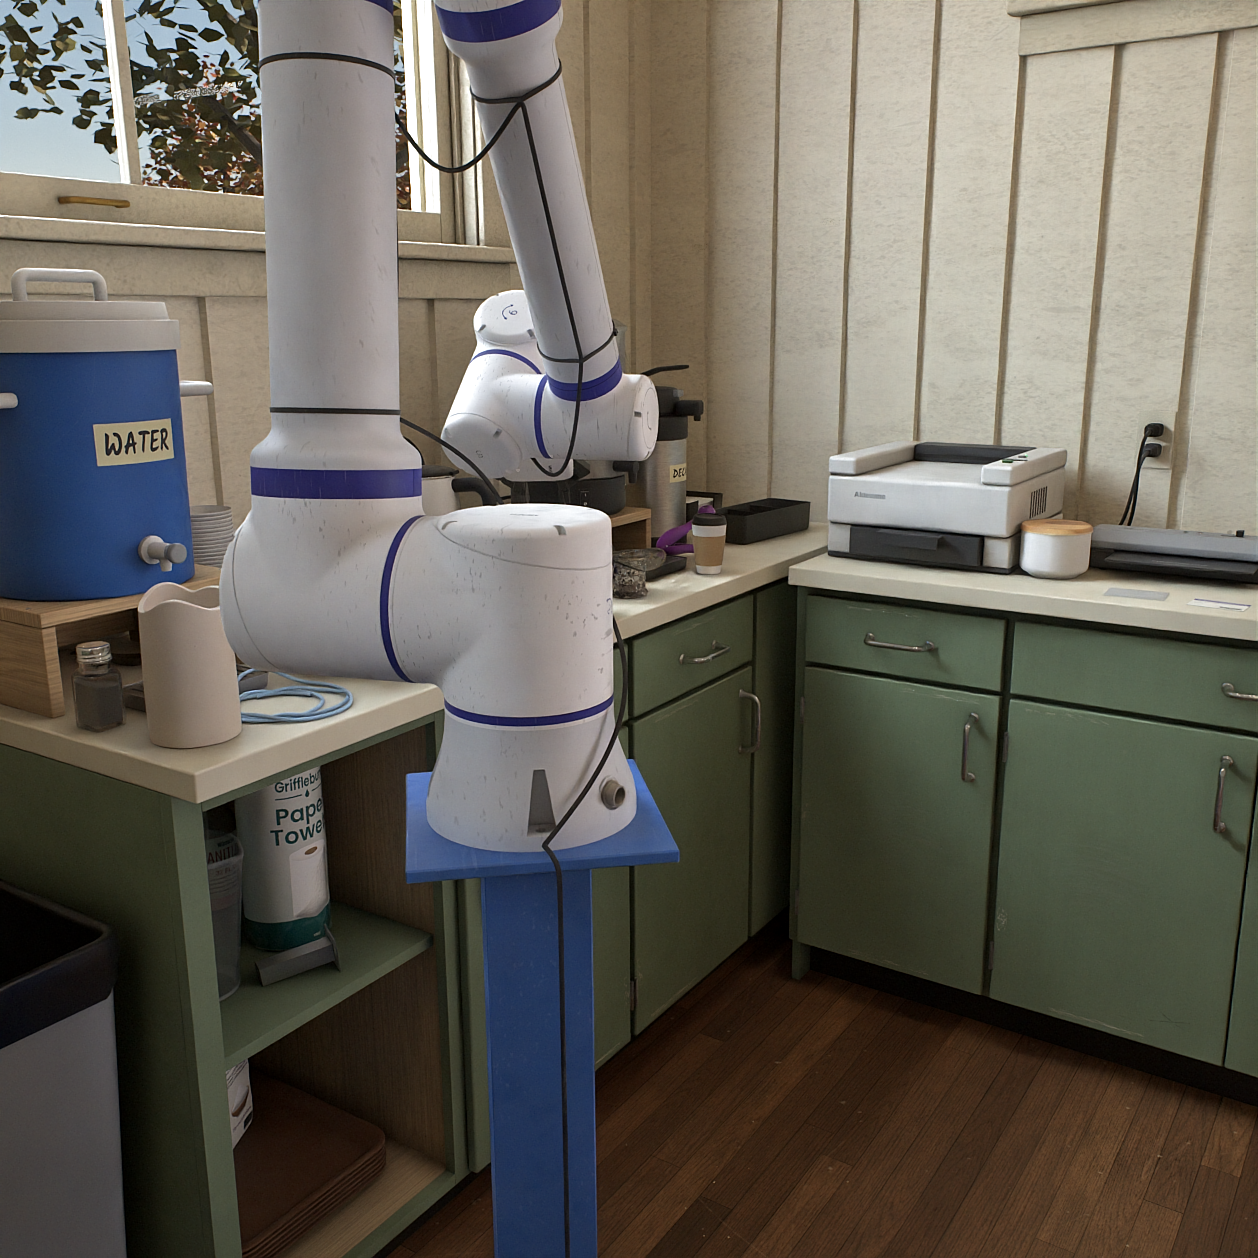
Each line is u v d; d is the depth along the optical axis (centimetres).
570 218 125.7
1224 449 241.7
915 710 233.2
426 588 109.4
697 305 298.0
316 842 176.2
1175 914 214.5
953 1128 216.9
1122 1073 232.4
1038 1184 203.2
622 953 217.5
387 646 111.7
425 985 184.9
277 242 110.7
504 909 116.6
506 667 108.5
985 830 230.4
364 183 110.0
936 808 235.0
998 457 253.7
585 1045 121.4
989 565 230.6
